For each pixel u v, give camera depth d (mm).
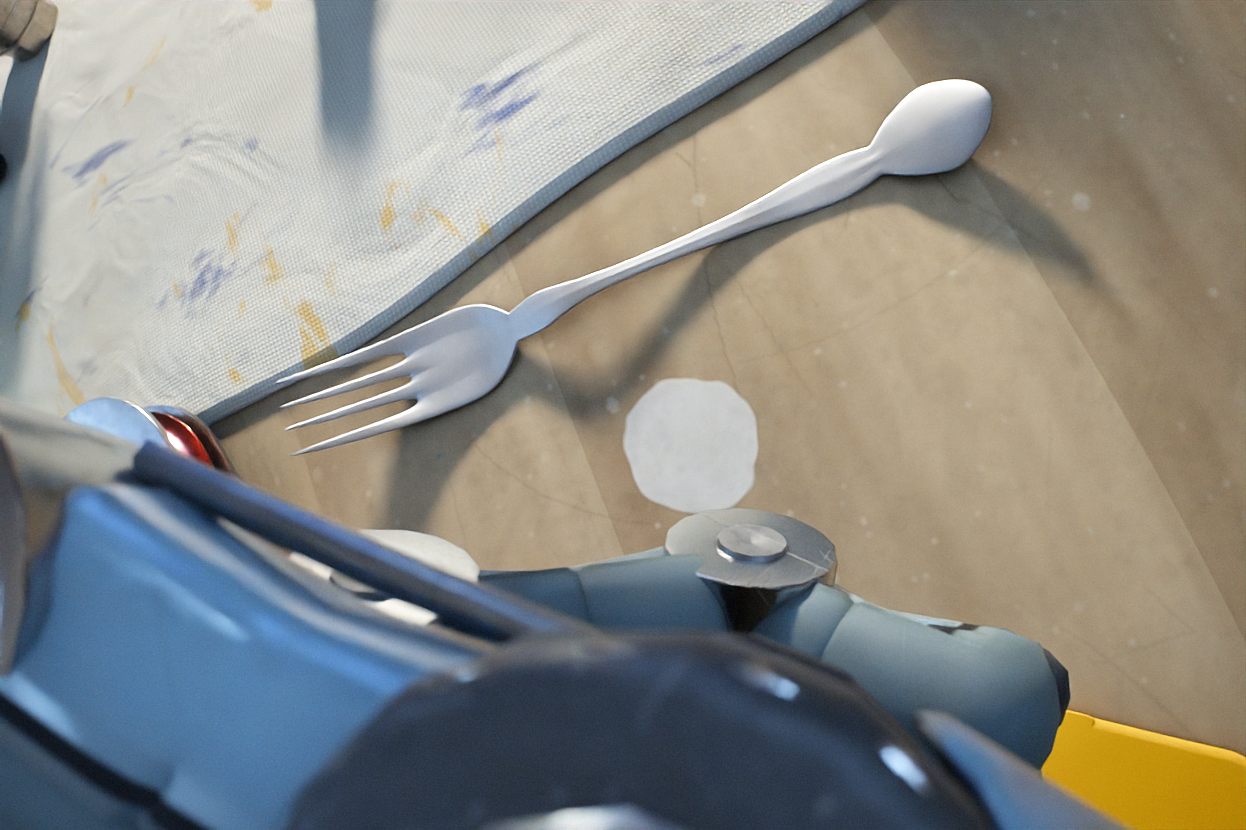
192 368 289
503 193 255
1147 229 195
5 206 353
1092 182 201
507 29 266
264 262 285
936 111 210
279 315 278
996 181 209
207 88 312
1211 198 190
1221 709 173
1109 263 197
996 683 68
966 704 67
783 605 78
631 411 233
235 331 284
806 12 232
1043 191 205
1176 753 173
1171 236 193
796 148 228
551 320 238
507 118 260
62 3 367
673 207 238
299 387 272
